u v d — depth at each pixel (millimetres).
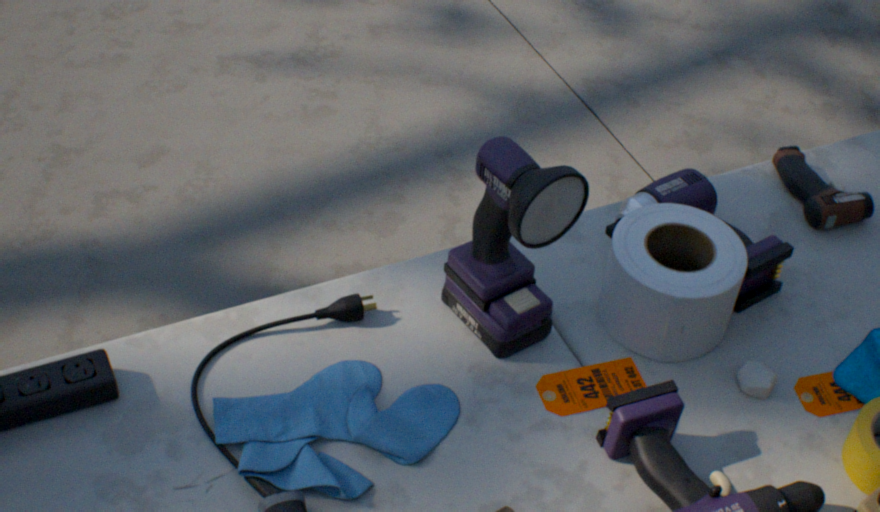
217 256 2439
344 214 2563
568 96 2947
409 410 1229
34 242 2431
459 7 3229
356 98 2880
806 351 1330
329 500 1140
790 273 1427
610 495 1166
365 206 2587
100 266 2392
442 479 1169
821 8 3405
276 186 2617
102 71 2909
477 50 3073
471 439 1209
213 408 1214
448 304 1341
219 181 2617
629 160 2772
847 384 1289
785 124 2933
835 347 1337
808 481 1189
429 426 1215
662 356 1297
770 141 2873
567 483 1174
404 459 1174
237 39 3046
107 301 2320
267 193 2597
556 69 3033
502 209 1213
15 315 2271
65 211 2510
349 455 1183
